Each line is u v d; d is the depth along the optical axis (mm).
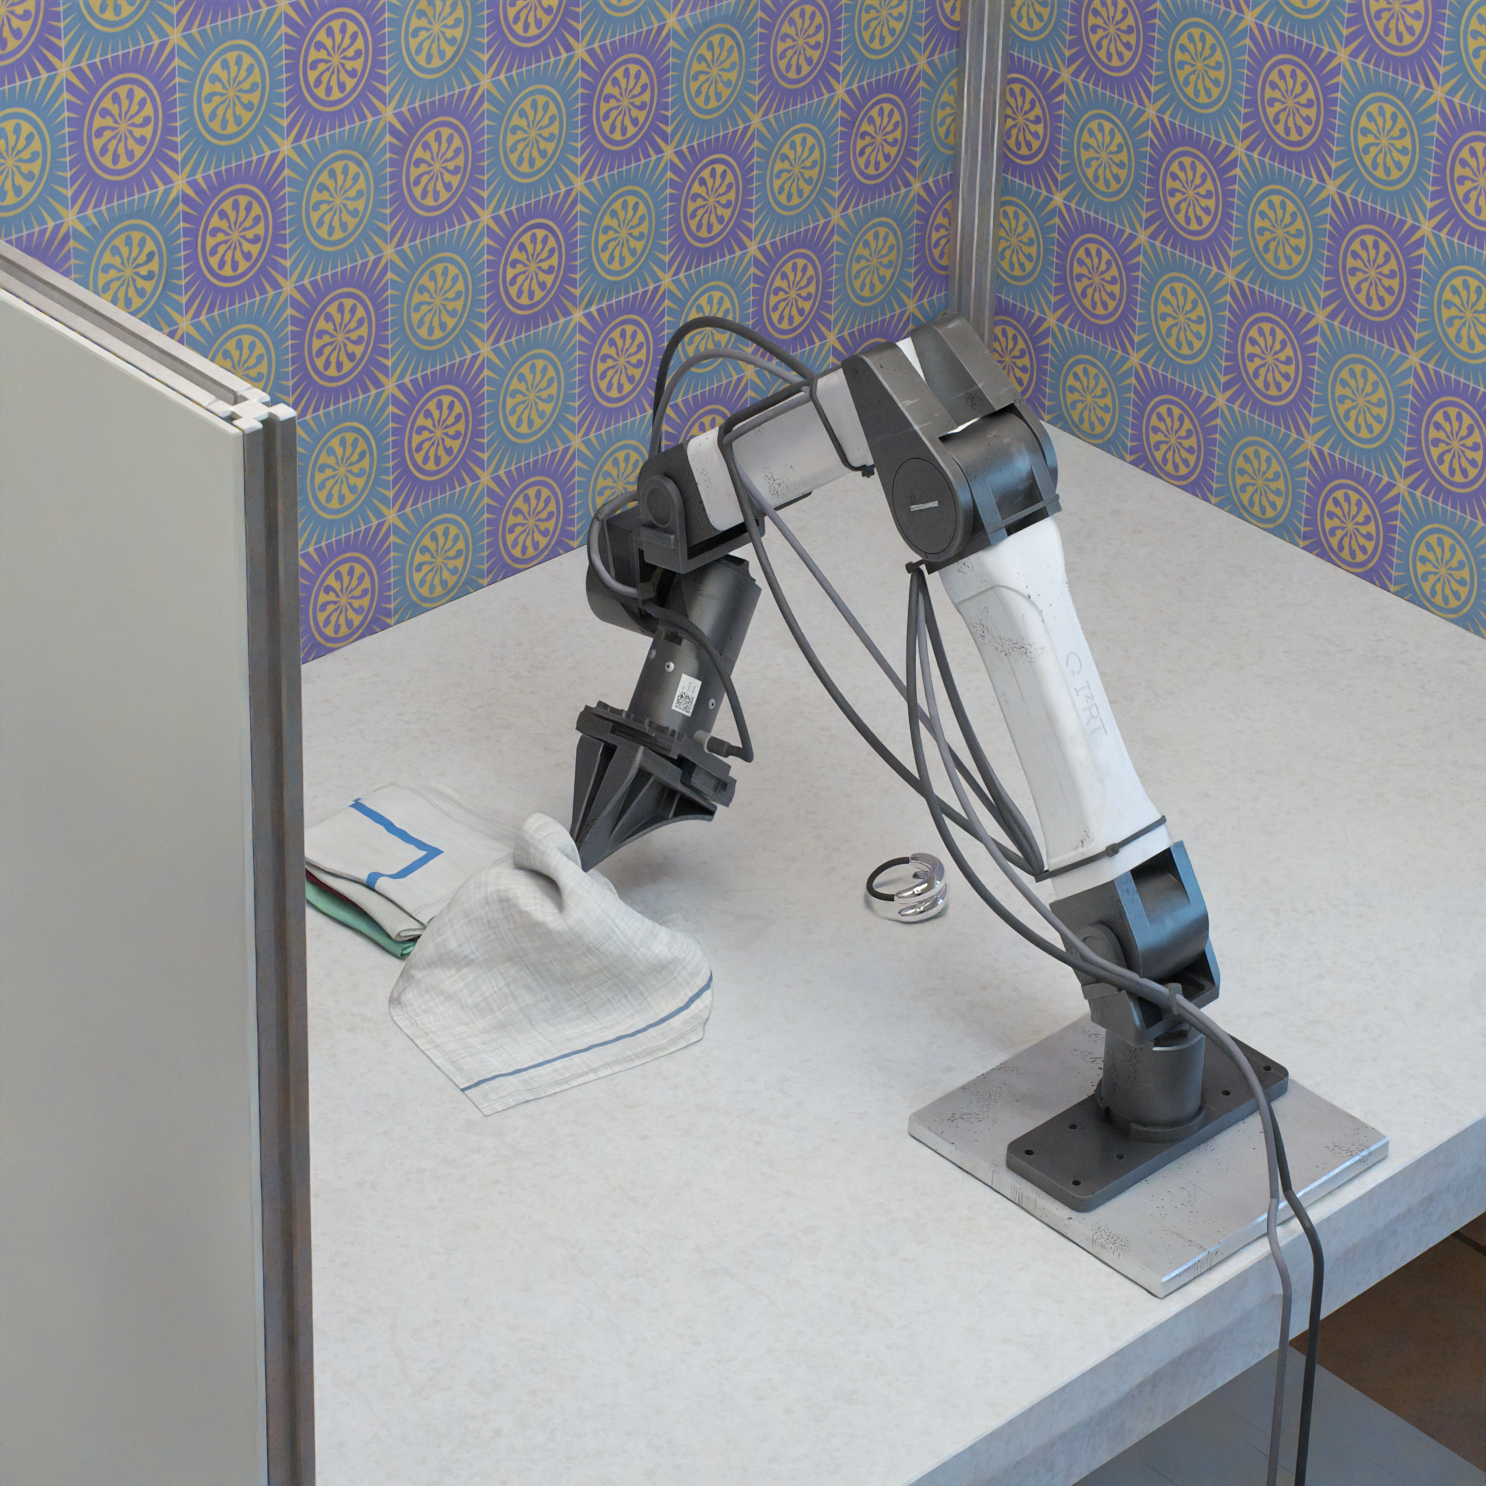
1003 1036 2866
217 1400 2106
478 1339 2580
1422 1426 4020
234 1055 2011
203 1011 2021
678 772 2898
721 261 3435
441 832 3022
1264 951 2962
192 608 1937
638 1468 2486
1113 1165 2706
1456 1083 2837
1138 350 3533
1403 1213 2797
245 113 3048
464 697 3218
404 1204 2690
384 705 3204
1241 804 3124
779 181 3453
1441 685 3279
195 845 1987
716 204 3410
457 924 2860
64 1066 2130
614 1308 2609
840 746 3175
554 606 3339
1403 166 3279
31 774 2079
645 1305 2613
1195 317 3477
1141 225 3494
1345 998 2917
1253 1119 2771
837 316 3551
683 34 3326
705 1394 2544
